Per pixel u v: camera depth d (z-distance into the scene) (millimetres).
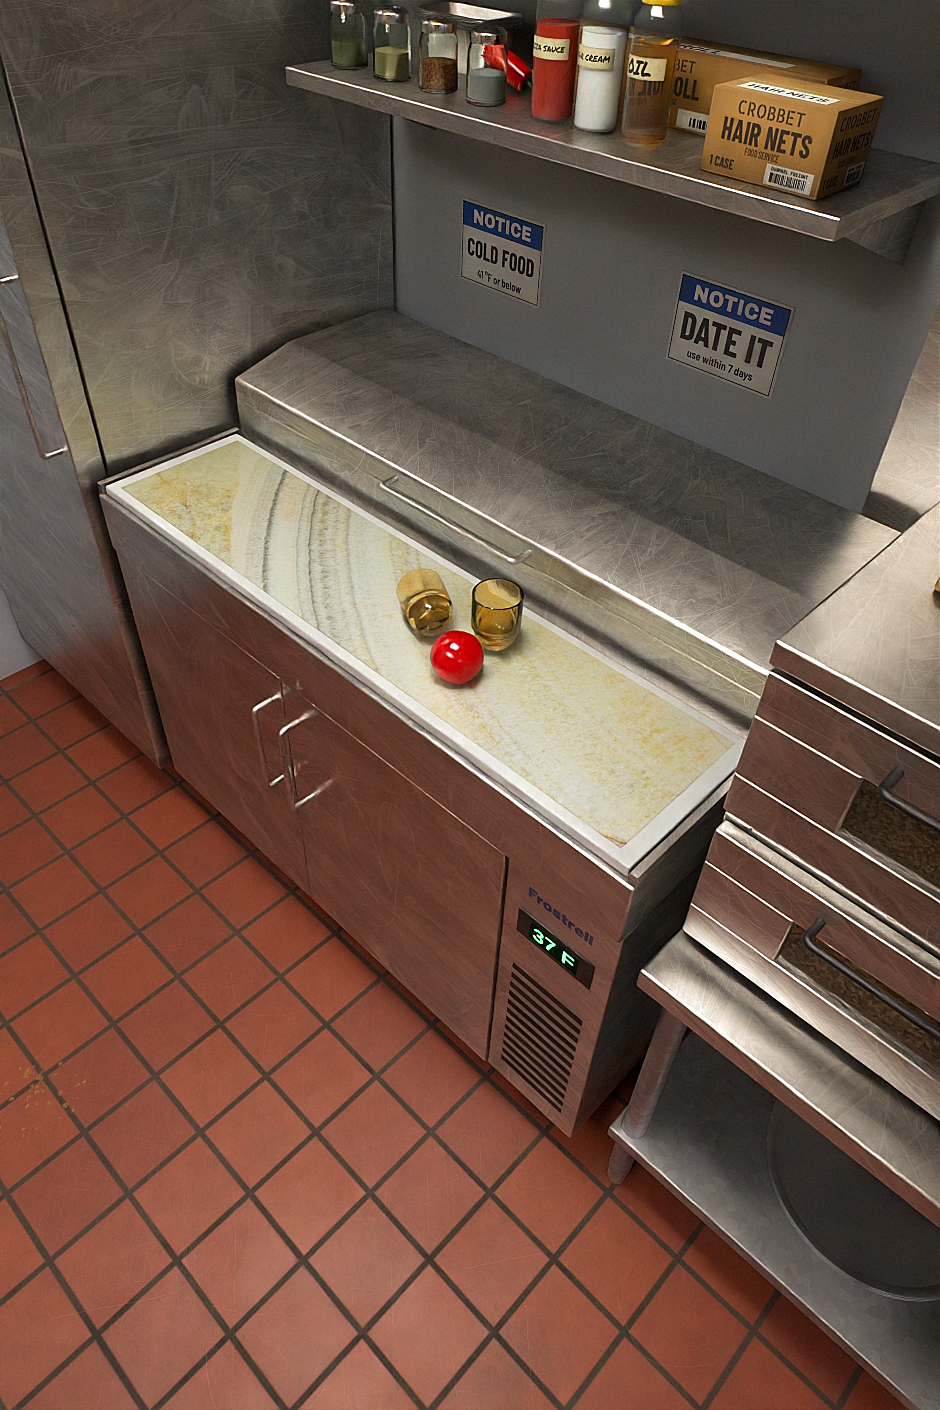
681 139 1268
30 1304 1571
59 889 2158
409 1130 1793
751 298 1486
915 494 1440
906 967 987
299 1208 1689
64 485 1781
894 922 1002
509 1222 1683
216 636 1680
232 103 1575
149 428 1771
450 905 1536
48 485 1844
